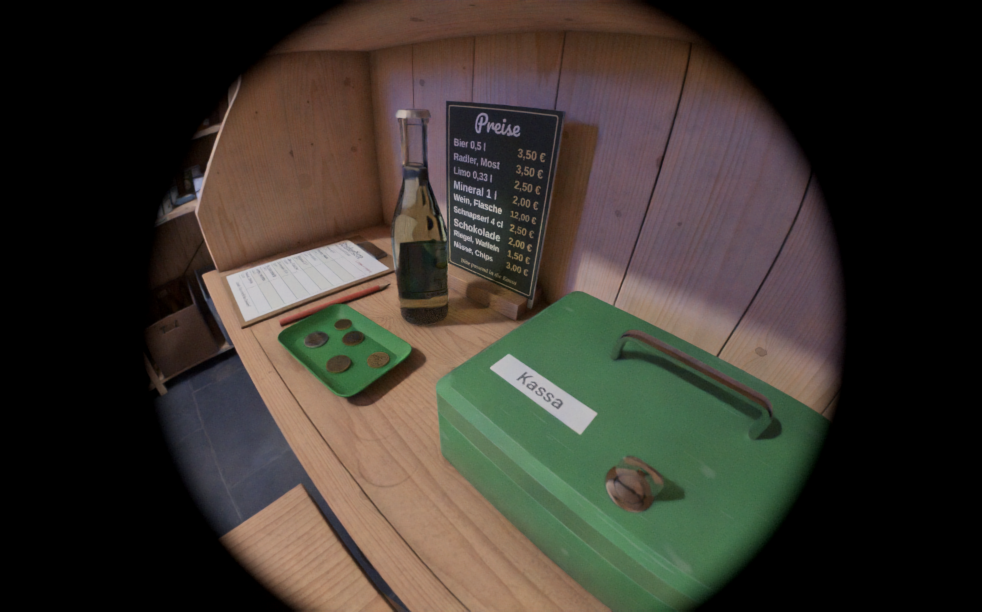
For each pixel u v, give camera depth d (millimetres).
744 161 225
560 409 181
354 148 519
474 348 345
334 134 481
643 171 284
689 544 122
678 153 257
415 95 429
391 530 194
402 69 422
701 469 153
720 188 247
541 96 315
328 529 189
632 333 203
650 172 280
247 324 342
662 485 128
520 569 181
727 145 228
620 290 355
